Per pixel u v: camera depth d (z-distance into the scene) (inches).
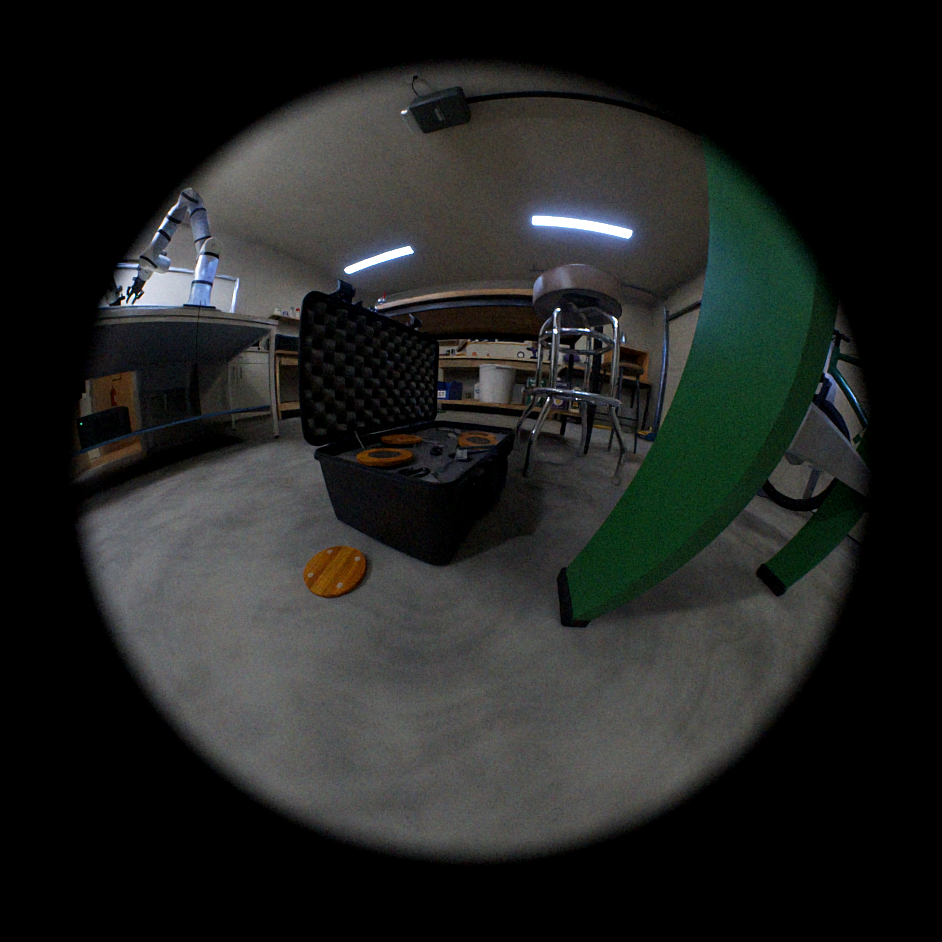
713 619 4.63
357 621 6.72
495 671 5.37
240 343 31.38
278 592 6.61
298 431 46.95
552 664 5.46
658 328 86.19
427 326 56.24
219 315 15.68
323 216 37.94
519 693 4.45
